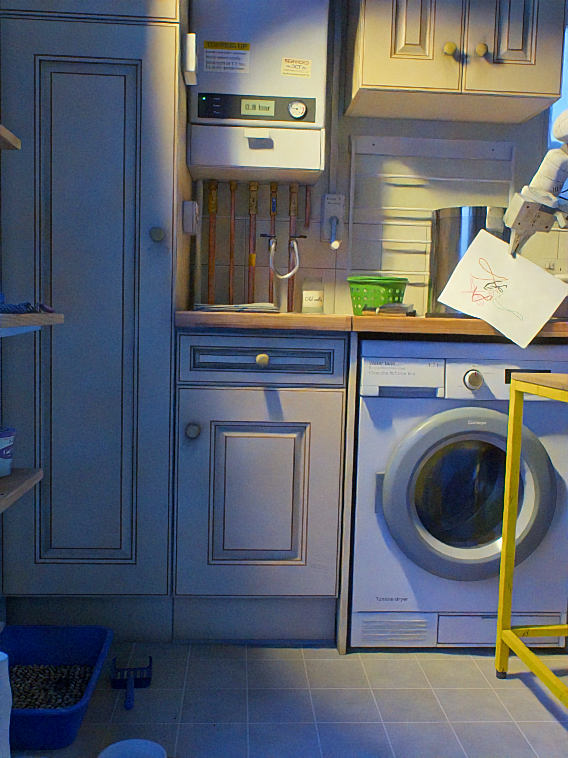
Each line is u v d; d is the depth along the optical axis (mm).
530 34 2165
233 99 2141
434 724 1681
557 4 2153
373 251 2506
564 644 2055
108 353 1911
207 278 2481
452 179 2466
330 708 1736
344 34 2436
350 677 1887
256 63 2138
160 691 1791
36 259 1881
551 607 2039
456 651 2051
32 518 1937
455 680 1887
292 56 2142
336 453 1970
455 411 1934
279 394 1946
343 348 1945
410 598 2013
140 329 1910
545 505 1958
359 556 1994
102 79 1850
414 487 1958
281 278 2302
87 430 1926
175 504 1958
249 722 1667
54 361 1905
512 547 1867
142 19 1844
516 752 1581
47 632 1897
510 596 1879
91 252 1886
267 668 1922
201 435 1944
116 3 1835
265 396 1945
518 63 2163
